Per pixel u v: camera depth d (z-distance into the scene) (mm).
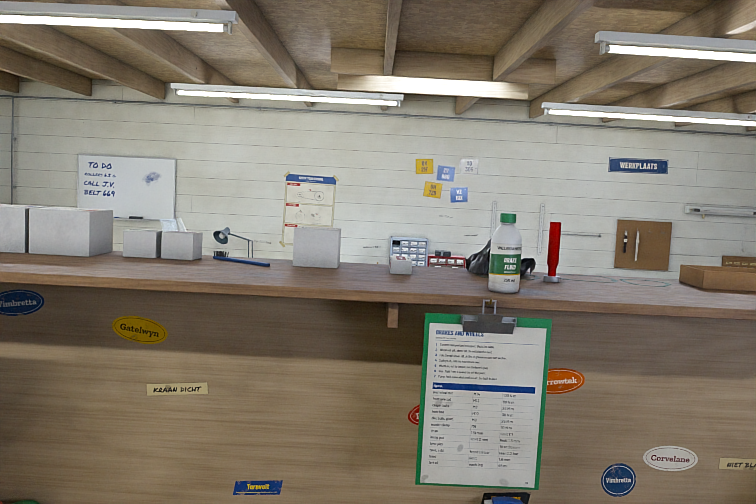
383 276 1554
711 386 1569
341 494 1591
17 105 6088
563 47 3780
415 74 4135
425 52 4123
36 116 6097
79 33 4054
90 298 1550
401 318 1555
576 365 1565
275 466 1585
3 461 1583
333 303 1552
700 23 2857
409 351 1561
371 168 6141
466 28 3459
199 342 1559
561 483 1589
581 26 3283
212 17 2705
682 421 1577
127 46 4411
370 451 1582
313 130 6111
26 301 1550
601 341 1560
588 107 4956
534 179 6151
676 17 3015
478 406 1341
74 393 1569
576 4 2395
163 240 1669
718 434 1579
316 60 4604
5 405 1572
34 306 1551
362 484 1589
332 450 1581
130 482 1588
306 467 1585
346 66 4130
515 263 1388
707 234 6195
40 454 1582
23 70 4881
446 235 6194
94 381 1567
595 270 6223
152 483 1588
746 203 6171
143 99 6085
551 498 1592
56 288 1548
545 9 2857
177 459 1583
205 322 1555
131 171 6130
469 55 4125
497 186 6156
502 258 1385
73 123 6103
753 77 3627
